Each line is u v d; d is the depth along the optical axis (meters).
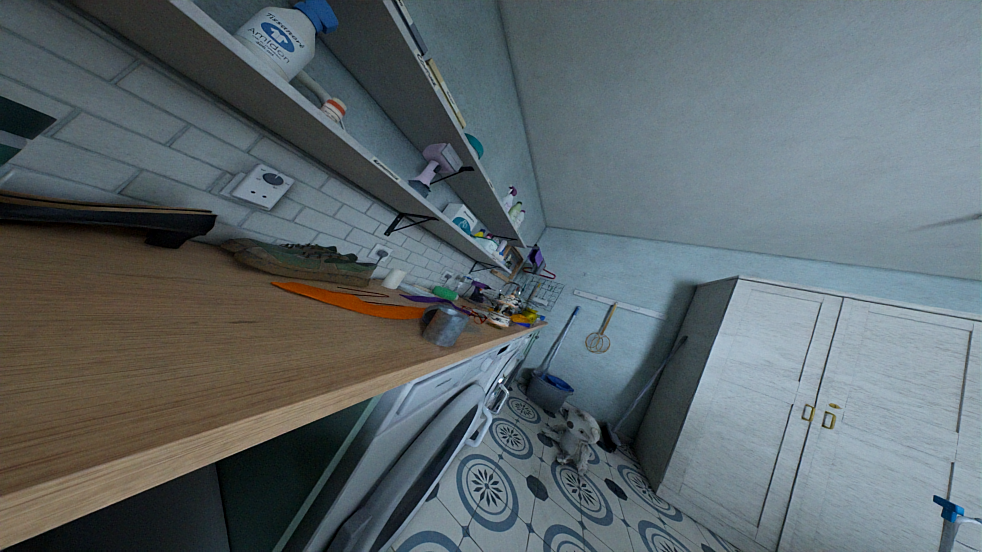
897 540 0.820
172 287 0.216
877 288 1.376
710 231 1.639
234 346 0.161
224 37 0.248
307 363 0.171
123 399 0.098
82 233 0.274
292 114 0.356
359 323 0.298
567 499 0.895
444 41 0.670
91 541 0.338
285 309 0.259
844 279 1.451
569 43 0.813
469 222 1.039
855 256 1.380
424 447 0.365
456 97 0.794
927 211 0.963
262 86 0.306
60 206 0.265
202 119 0.381
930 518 0.812
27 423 0.079
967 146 0.719
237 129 0.417
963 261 1.148
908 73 0.615
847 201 1.044
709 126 0.928
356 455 0.268
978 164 0.753
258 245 0.443
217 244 0.460
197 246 0.403
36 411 0.083
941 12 0.513
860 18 0.557
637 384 1.658
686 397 1.249
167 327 0.156
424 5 0.585
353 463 0.265
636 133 1.073
